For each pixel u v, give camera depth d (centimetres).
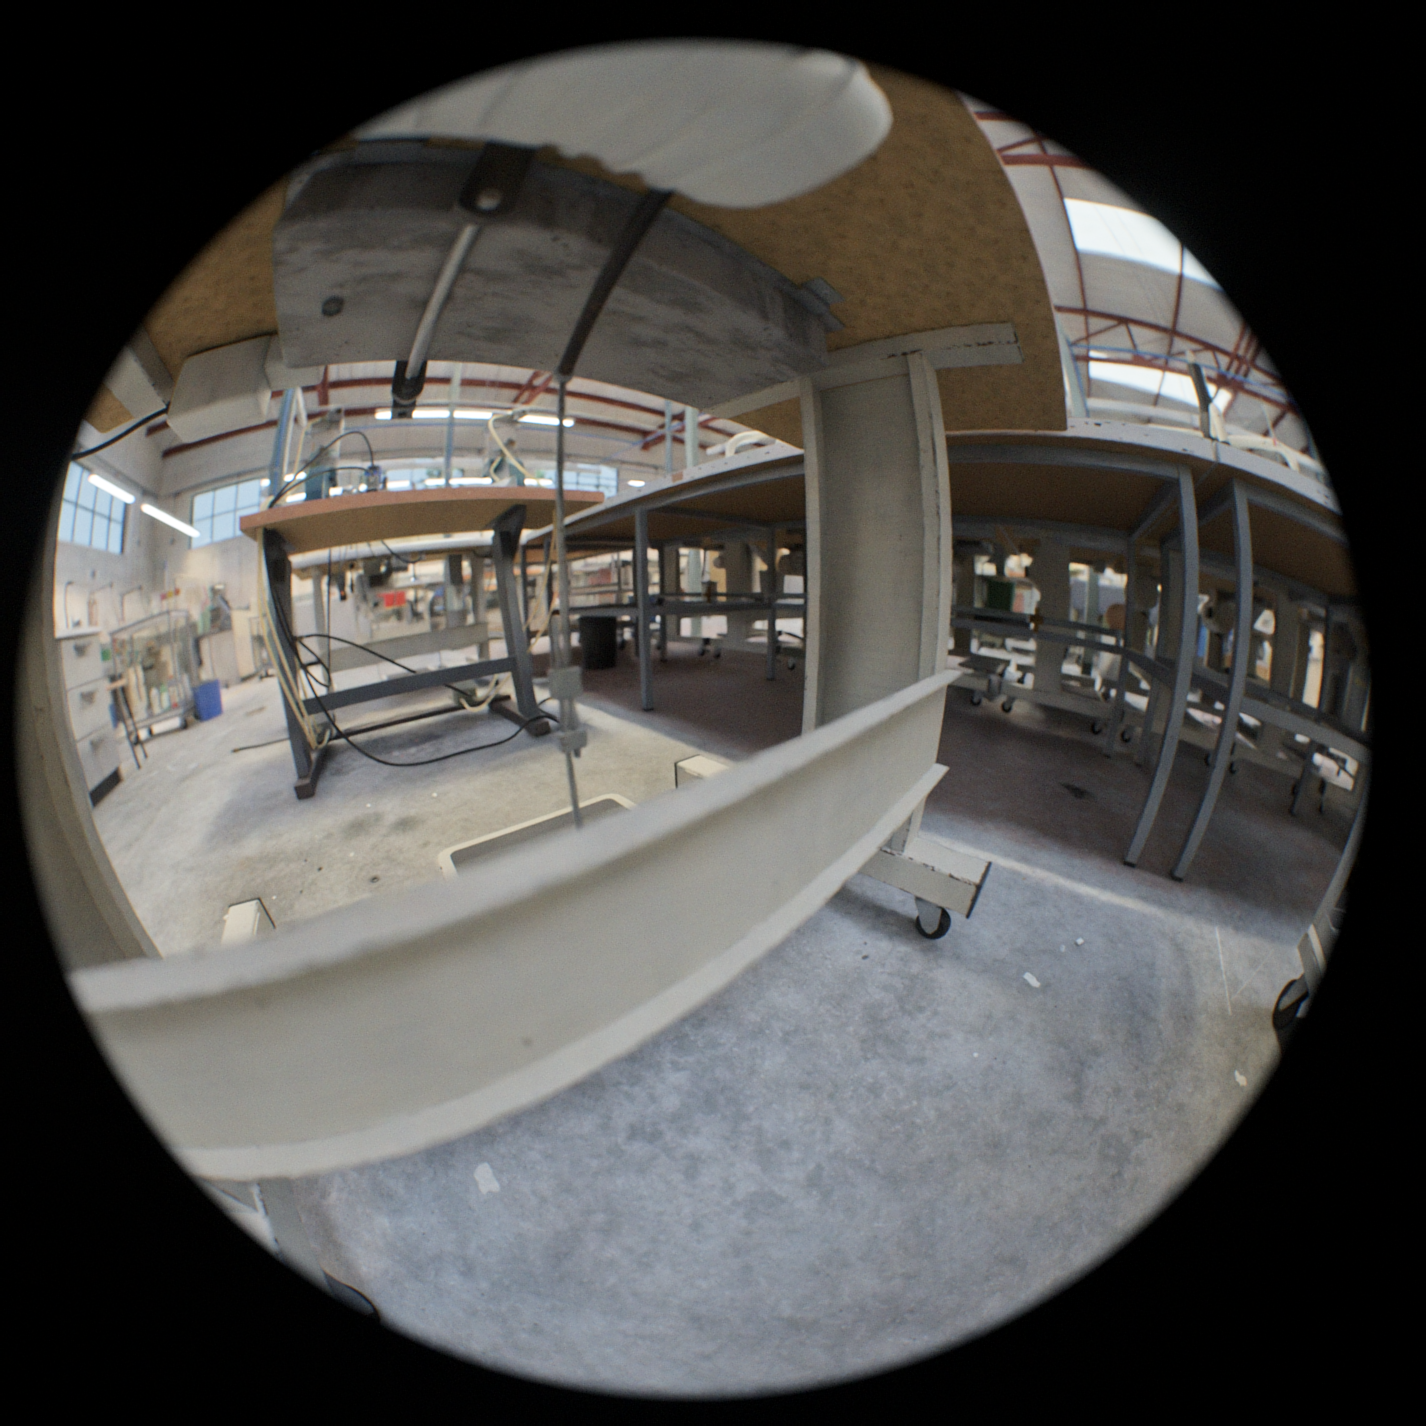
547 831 54.0
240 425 16.2
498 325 21.4
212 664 280.5
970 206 7.8
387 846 65.9
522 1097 12.2
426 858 64.1
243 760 100.9
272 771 94.1
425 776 97.7
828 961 44.9
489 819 78.9
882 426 39.2
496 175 6.3
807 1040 34.3
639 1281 9.9
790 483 105.1
